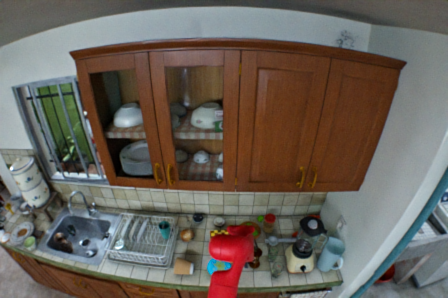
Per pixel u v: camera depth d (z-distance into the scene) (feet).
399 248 2.708
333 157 3.164
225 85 2.617
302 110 2.792
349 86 2.572
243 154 3.149
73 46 3.210
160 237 4.674
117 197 5.148
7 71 3.305
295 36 3.204
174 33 3.204
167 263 4.123
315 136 2.973
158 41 2.265
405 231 2.615
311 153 3.126
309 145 3.054
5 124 4.021
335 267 4.036
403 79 2.415
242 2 2.433
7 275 5.244
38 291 5.203
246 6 2.871
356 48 3.234
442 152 1.863
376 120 2.807
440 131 1.831
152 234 4.733
